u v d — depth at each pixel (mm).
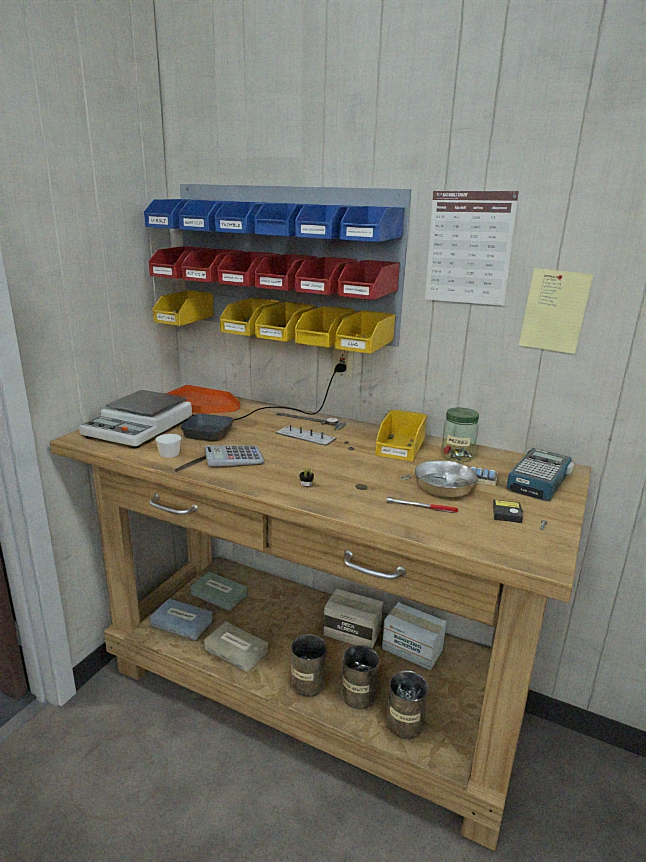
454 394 1681
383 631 1833
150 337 1951
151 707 1896
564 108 1343
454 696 1691
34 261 1514
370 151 1567
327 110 1583
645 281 1381
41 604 1744
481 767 1439
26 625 1786
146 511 1606
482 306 1566
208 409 1864
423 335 1665
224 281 1677
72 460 1752
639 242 1362
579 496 1409
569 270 1445
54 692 1869
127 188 1744
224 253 1732
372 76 1505
